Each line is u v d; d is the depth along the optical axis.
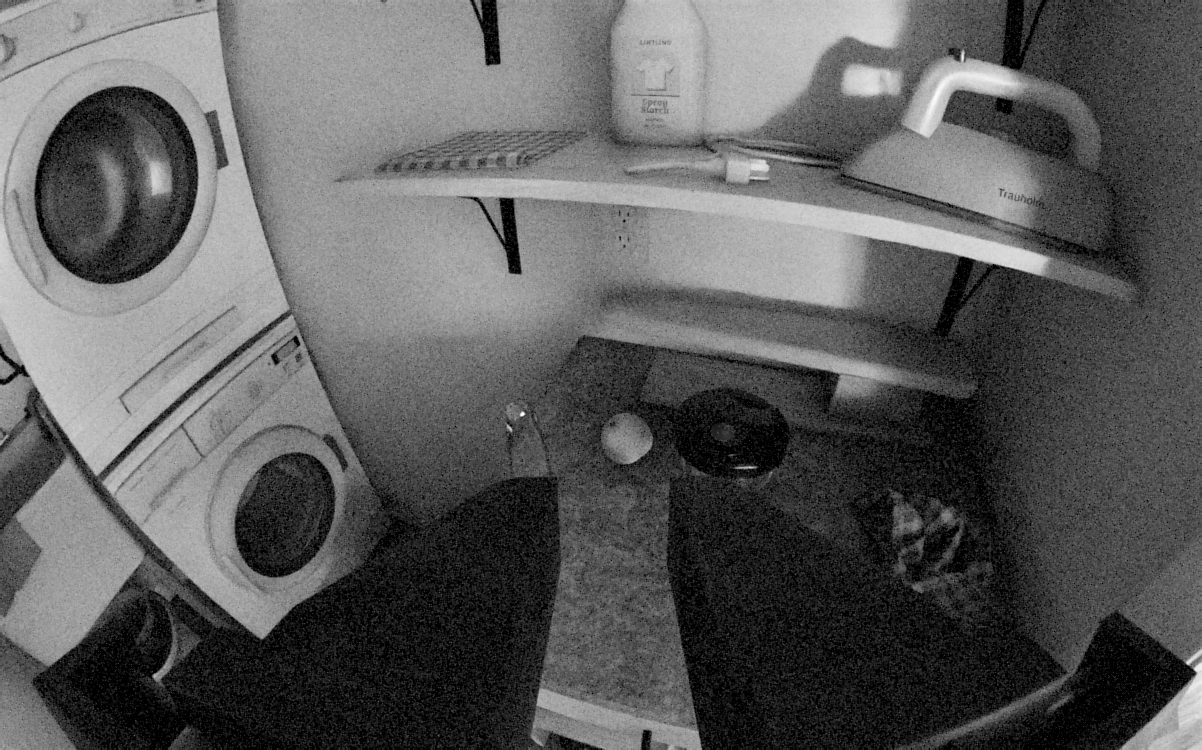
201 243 0.698
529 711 0.061
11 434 0.559
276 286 0.932
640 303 0.648
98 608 0.563
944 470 0.526
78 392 0.486
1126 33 0.205
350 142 0.729
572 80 0.574
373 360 1.052
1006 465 0.466
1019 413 0.459
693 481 0.107
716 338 0.589
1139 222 0.249
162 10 0.460
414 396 1.075
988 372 0.560
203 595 1.145
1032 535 0.371
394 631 0.053
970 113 0.431
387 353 1.018
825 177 0.409
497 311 0.842
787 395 0.646
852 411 0.594
